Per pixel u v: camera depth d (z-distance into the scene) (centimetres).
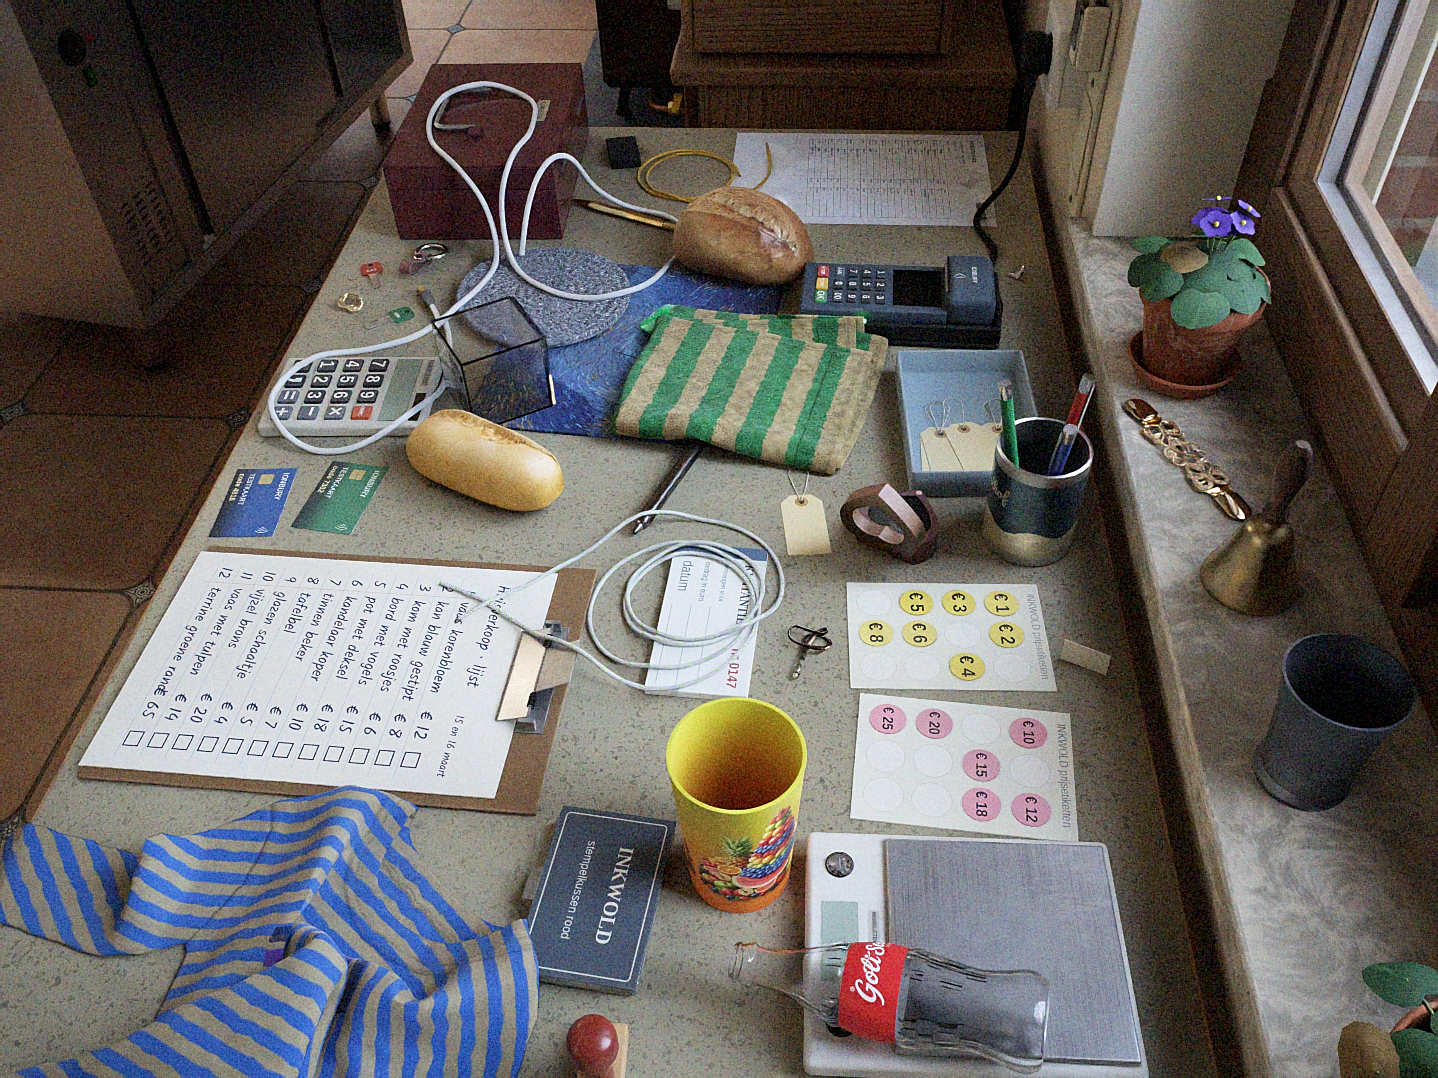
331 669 91.5
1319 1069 62.1
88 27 204.4
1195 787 75.3
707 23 155.7
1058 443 88.6
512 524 102.6
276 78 256.2
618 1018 72.5
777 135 150.0
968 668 90.3
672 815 82.3
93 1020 73.2
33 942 76.9
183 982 74.2
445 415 106.6
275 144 259.4
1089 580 96.5
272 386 116.9
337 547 101.2
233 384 241.5
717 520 101.9
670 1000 73.2
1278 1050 62.8
